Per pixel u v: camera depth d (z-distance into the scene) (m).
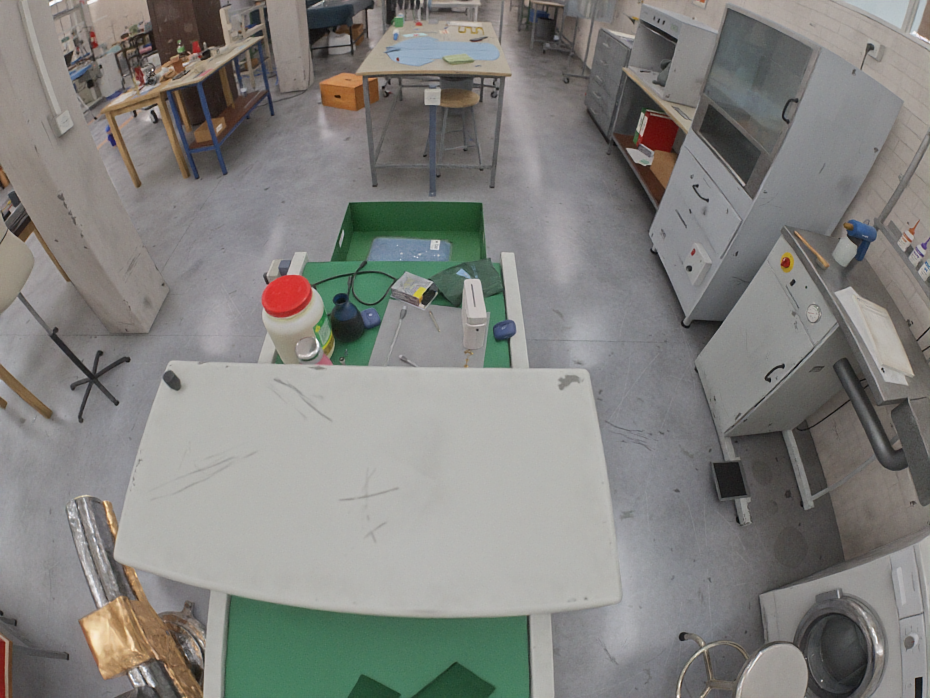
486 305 1.155
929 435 0.697
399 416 0.616
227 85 3.201
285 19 3.302
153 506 0.494
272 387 0.633
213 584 0.443
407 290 1.121
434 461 0.577
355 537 0.506
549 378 0.667
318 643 0.639
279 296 0.854
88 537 0.929
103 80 4.930
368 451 0.581
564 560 0.498
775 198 1.356
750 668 0.736
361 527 0.515
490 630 0.678
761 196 1.359
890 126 0.936
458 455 0.584
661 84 2.305
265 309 0.844
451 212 1.722
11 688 0.472
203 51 2.401
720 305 1.911
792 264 1.201
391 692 0.592
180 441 0.562
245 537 0.489
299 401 0.621
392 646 0.650
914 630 0.469
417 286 1.133
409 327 1.093
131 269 1.732
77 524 0.931
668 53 2.437
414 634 0.668
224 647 0.601
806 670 0.691
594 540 0.514
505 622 0.688
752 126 1.604
